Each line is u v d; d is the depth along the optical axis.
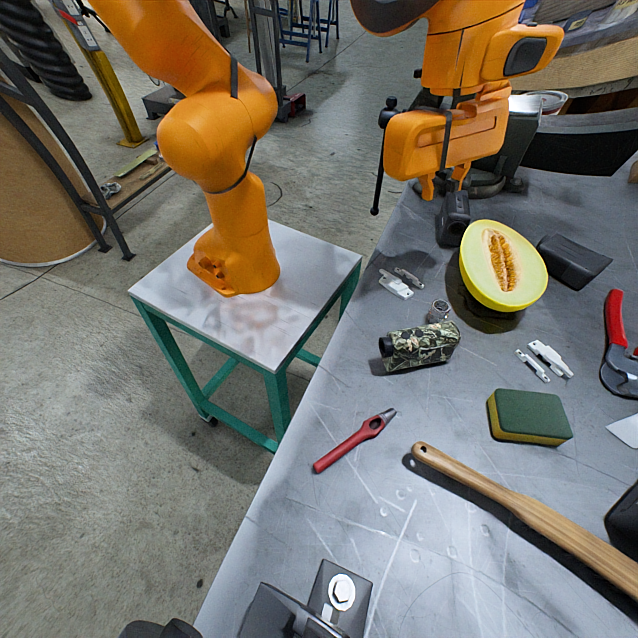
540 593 0.386
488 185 0.855
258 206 0.654
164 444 1.314
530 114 0.745
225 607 0.367
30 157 1.653
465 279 0.600
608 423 0.502
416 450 0.434
